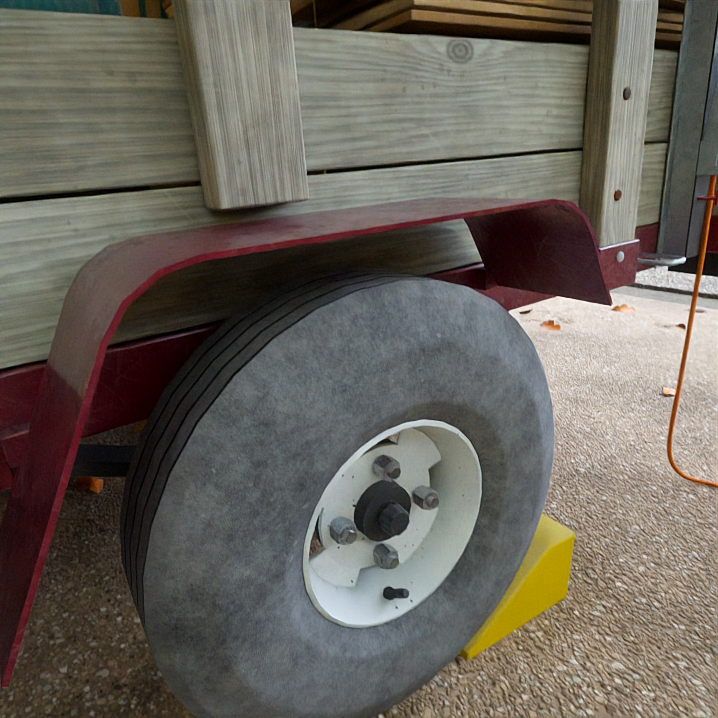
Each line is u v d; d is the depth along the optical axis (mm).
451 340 463
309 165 523
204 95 419
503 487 567
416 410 472
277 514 409
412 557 584
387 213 456
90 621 706
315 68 502
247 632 420
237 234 392
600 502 959
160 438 417
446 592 568
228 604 402
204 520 382
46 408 384
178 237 404
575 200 757
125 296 296
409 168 589
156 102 436
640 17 677
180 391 427
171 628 396
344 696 503
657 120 817
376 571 579
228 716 445
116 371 470
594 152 722
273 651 441
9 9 373
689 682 611
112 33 408
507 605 659
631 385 1516
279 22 436
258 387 386
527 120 668
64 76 399
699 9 777
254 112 443
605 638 671
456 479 574
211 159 435
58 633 687
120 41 412
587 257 533
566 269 567
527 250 591
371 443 462
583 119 724
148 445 427
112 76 415
